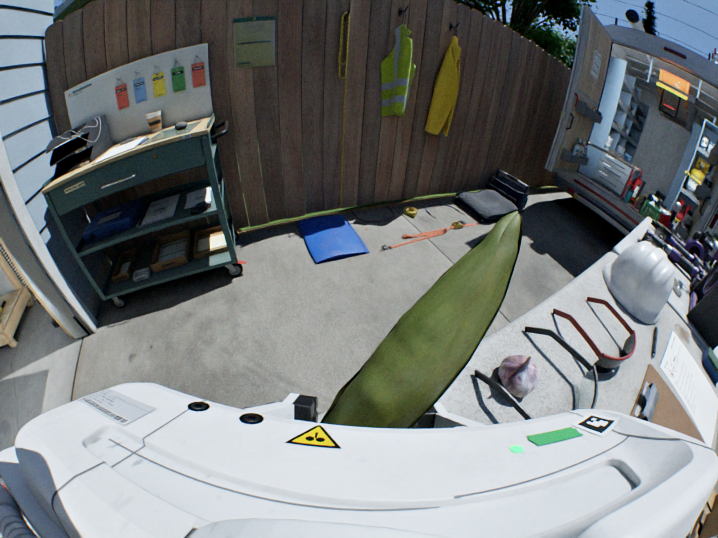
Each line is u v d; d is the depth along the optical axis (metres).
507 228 0.087
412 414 0.093
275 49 1.084
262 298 1.343
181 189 1.335
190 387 0.923
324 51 1.204
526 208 2.489
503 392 0.255
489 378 0.277
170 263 1.262
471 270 0.088
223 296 1.329
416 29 1.255
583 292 0.435
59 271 0.766
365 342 1.187
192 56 0.879
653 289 0.338
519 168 2.639
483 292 0.085
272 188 1.678
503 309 1.376
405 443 0.066
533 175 2.855
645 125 2.241
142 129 0.991
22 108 0.339
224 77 1.073
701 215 0.736
